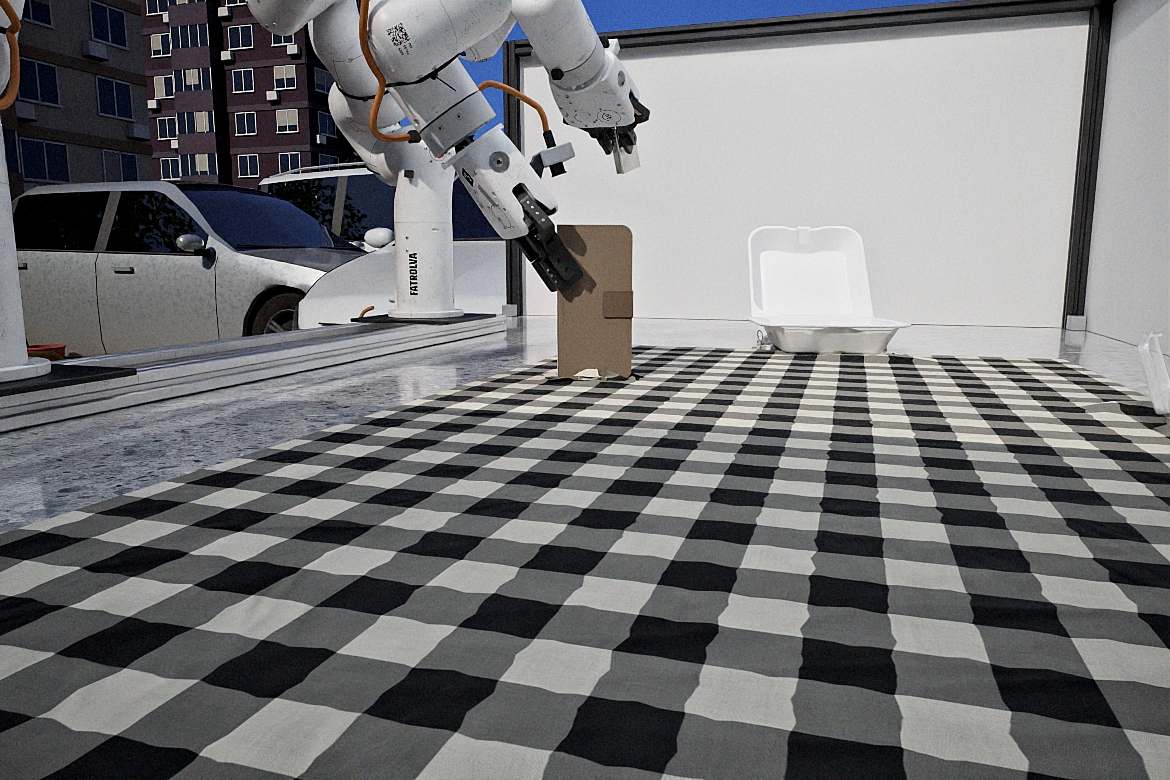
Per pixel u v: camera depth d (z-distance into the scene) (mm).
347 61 1199
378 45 686
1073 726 228
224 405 732
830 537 384
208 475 492
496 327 1461
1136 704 240
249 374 864
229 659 266
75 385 670
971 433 614
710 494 454
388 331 1154
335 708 237
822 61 1636
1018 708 238
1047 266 1566
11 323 647
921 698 243
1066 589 323
